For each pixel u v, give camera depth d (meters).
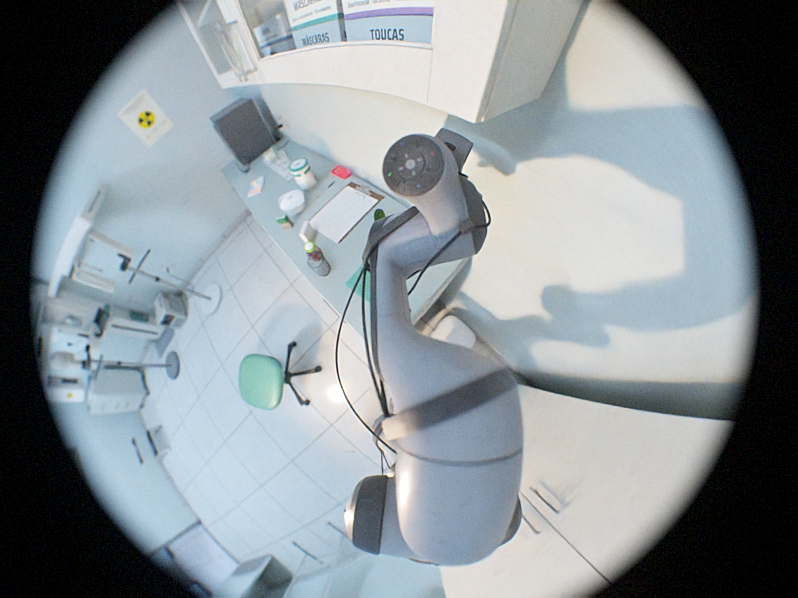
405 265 0.266
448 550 0.055
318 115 0.673
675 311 0.186
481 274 0.831
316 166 0.956
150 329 1.280
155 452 0.829
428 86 0.129
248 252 1.797
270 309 1.598
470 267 0.858
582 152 0.218
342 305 0.702
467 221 0.191
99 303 0.632
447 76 0.109
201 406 1.269
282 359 1.461
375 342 0.193
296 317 1.574
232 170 1.033
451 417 0.101
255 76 0.239
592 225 0.302
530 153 0.308
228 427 1.229
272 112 0.882
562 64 0.121
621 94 0.089
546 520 0.248
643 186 0.155
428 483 0.085
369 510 0.121
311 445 1.235
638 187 0.165
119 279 0.833
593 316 0.452
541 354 0.888
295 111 0.740
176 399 1.257
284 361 1.456
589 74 0.104
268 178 0.953
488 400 0.102
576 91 0.143
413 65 0.115
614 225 0.254
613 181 0.203
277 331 1.536
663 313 0.220
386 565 0.606
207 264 1.777
